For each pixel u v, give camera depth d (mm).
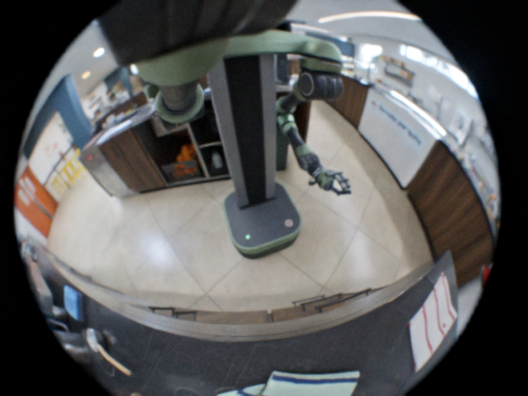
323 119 2321
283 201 1047
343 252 1038
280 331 166
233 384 87
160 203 1443
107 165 1038
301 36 247
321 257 1040
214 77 386
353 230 1134
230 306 878
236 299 909
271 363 109
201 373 95
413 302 111
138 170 1177
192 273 1024
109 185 1263
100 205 1526
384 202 1260
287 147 1332
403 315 106
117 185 1295
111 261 1033
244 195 941
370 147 1822
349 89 1847
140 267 1030
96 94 2970
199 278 1002
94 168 944
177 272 1025
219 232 1222
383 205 1241
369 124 1648
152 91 224
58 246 1010
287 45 259
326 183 541
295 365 104
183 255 1111
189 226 1267
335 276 940
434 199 787
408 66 1318
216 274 1021
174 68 68
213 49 64
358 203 1285
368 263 947
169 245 1164
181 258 1095
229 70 380
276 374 90
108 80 2818
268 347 124
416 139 889
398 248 956
